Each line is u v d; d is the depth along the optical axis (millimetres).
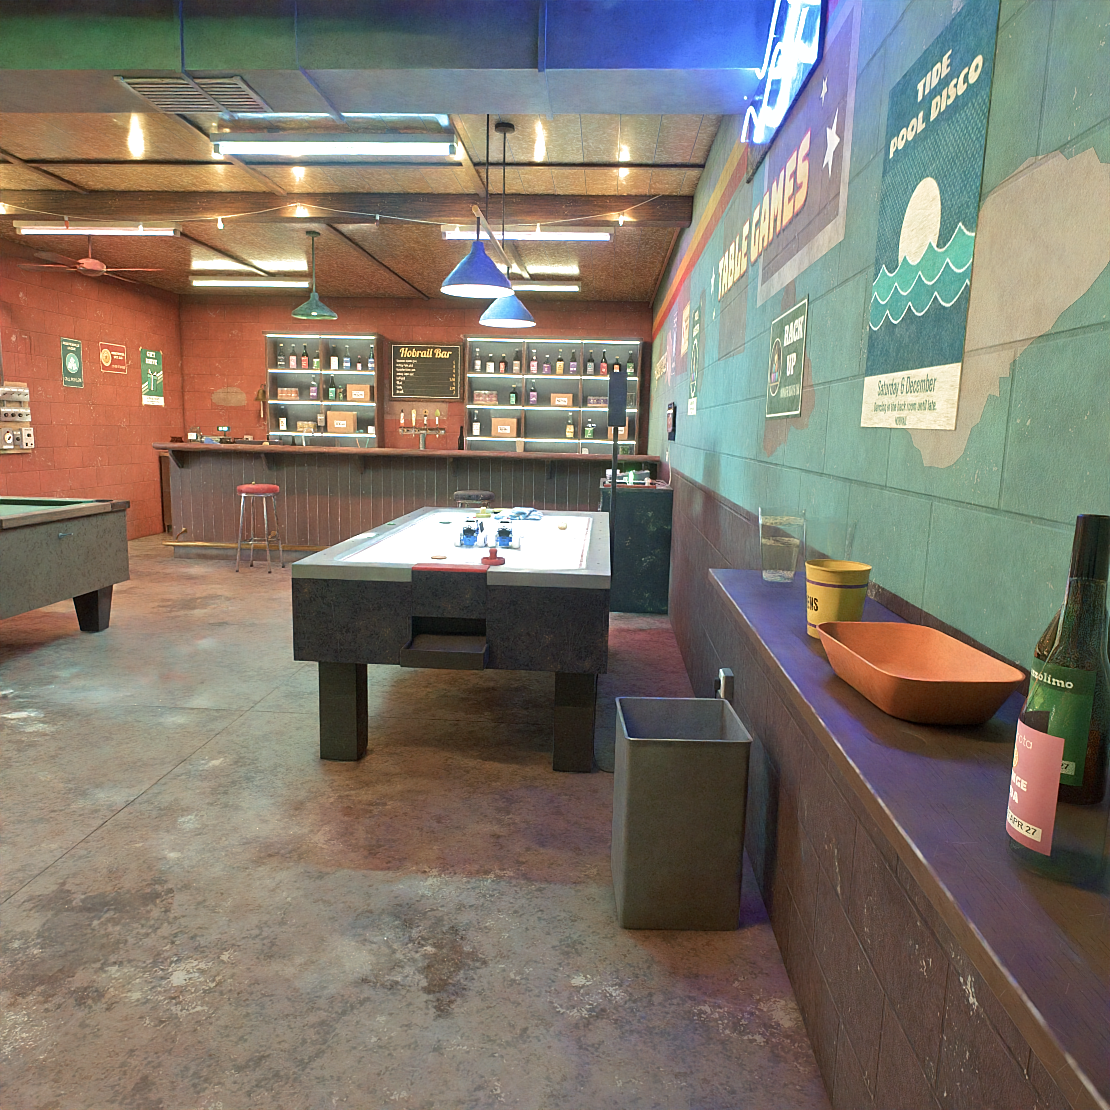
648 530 5703
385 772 3041
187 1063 1645
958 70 1148
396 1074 1631
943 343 1167
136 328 8592
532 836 2593
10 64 2733
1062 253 871
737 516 2921
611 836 2606
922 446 1237
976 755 739
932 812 624
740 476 2886
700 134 3934
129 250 7014
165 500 9170
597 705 3836
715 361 3665
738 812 2075
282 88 2832
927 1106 1139
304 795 2837
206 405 9587
